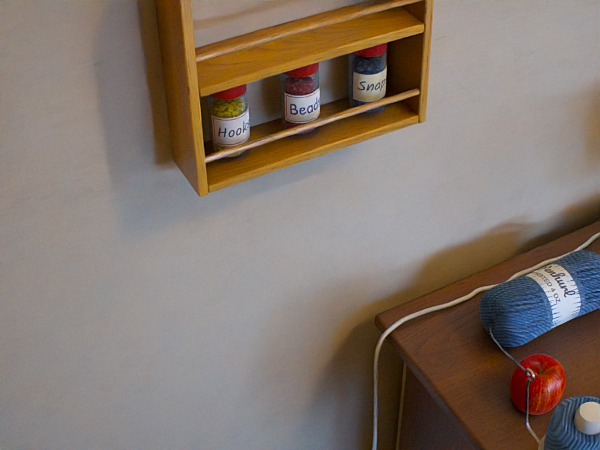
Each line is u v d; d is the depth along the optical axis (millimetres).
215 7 1065
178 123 1090
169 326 1327
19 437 1317
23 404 1283
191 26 972
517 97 1387
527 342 1430
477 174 1445
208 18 1070
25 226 1117
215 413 1487
